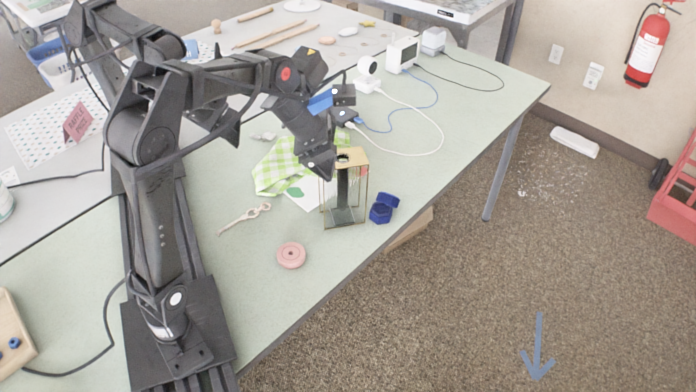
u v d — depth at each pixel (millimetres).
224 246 925
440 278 1765
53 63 2739
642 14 1854
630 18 1992
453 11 1915
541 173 2279
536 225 1992
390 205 980
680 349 1475
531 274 1780
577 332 1566
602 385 1395
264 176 1056
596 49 2217
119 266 873
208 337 715
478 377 1444
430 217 1890
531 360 1486
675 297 1665
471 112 1343
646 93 2132
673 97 2028
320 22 1869
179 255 620
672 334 1530
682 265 1798
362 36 1755
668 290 1695
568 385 1405
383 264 1815
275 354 1503
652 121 2182
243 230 961
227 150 1174
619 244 1903
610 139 2425
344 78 718
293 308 817
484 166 2310
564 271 1790
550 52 2426
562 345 1527
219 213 998
